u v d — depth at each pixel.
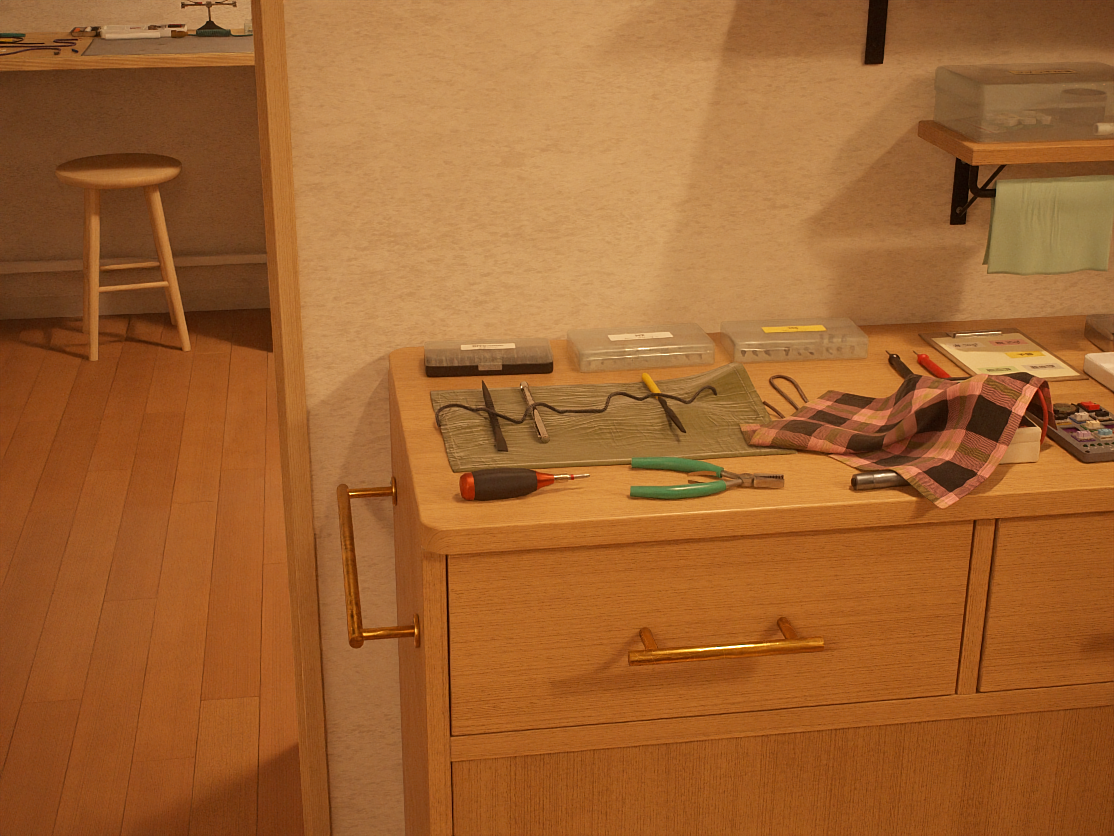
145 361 3.921
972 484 1.222
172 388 3.745
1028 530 1.259
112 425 3.527
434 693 1.232
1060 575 1.279
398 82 1.463
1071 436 1.316
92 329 3.903
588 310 1.573
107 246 4.202
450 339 1.561
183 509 3.116
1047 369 1.486
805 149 1.547
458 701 1.236
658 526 1.197
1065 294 1.647
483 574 1.199
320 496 1.600
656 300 1.580
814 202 1.568
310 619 1.639
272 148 1.460
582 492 1.231
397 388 1.444
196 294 4.283
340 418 1.573
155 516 3.086
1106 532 1.271
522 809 1.288
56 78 4.029
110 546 2.963
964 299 1.631
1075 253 1.481
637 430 1.339
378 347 1.553
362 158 1.484
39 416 3.576
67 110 4.061
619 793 1.297
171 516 3.086
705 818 1.319
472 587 1.202
